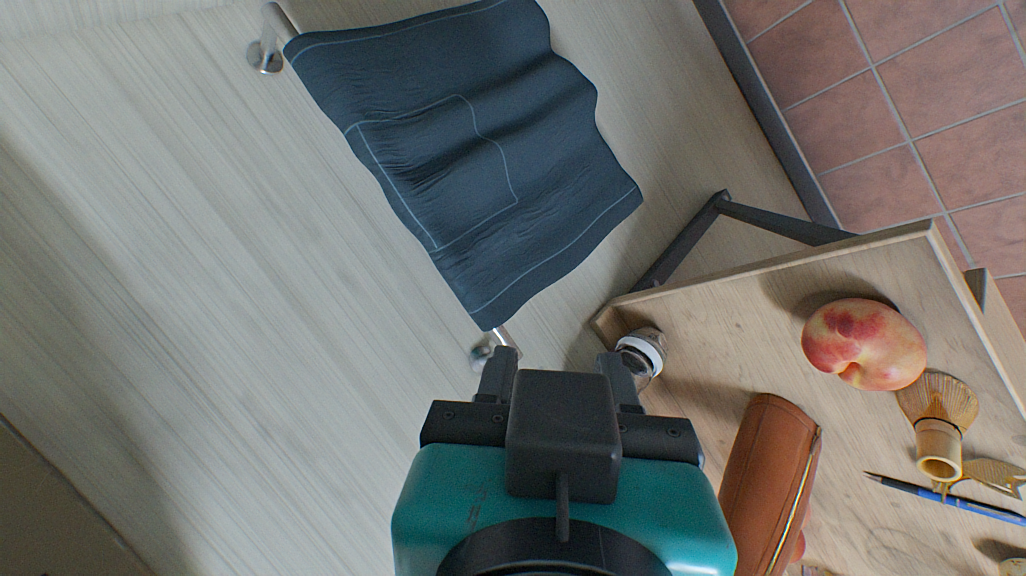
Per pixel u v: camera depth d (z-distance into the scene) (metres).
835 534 0.684
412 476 0.139
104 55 0.440
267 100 0.513
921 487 0.556
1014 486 0.464
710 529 0.124
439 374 0.551
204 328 0.432
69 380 0.376
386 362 0.519
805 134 1.258
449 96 0.542
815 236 0.570
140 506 0.382
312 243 0.504
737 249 1.007
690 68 1.072
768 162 1.190
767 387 0.616
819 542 0.714
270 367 0.454
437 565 0.128
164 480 0.393
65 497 0.347
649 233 0.846
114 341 0.396
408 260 0.563
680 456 0.149
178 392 0.411
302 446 0.454
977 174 1.093
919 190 1.174
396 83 0.500
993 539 0.536
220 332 0.438
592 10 0.904
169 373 0.411
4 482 0.332
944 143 1.099
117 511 0.374
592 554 0.109
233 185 0.474
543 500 0.131
